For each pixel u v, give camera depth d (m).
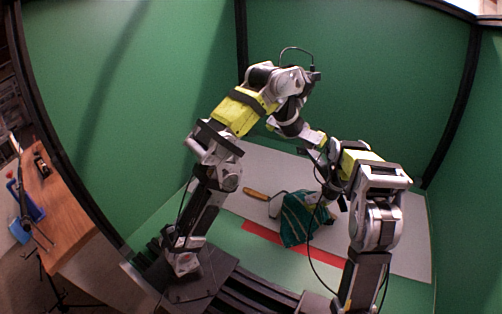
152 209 0.701
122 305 0.797
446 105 0.512
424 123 0.609
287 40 0.755
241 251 0.586
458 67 0.407
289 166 0.898
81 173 0.427
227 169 0.347
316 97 0.836
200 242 0.404
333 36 0.648
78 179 0.391
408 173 0.756
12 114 4.109
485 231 0.240
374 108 0.715
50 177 0.821
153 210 0.706
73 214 0.625
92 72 0.378
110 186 0.520
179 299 0.425
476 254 0.246
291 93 0.356
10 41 0.157
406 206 0.649
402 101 0.627
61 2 0.230
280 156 0.962
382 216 0.233
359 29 0.576
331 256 0.544
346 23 0.590
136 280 0.501
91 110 0.410
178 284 0.451
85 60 0.350
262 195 0.734
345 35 0.620
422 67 0.509
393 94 0.637
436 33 0.403
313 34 0.684
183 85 0.665
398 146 0.730
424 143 0.646
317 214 0.600
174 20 0.526
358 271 0.251
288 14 0.683
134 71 0.483
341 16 0.583
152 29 0.476
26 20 0.180
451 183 0.488
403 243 0.526
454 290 0.272
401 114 0.656
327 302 0.398
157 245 0.563
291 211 0.640
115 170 0.525
